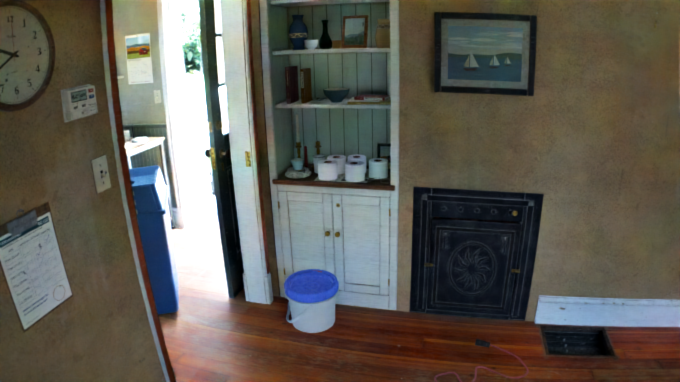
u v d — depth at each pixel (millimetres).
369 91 2711
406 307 2696
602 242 2278
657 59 1913
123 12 3499
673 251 2180
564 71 2066
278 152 2704
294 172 2637
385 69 2645
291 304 2516
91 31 1265
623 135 2080
